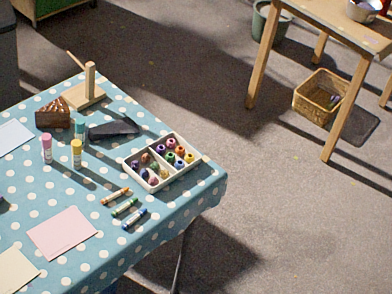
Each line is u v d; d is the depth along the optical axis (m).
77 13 3.323
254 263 2.173
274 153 2.666
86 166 1.465
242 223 2.316
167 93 2.874
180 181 1.479
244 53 3.269
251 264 2.167
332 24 2.246
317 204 2.462
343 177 2.618
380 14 2.394
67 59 2.961
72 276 1.212
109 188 1.422
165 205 1.410
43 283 1.185
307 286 2.126
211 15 3.541
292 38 3.494
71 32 3.160
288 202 2.444
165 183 1.443
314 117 2.857
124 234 1.323
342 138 2.833
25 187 1.377
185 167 1.479
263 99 2.966
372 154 2.779
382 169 2.706
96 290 1.266
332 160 2.695
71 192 1.391
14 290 1.155
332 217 2.417
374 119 3.003
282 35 3.325
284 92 3.045
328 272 2.191
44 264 1.222
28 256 1.229
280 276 2.144
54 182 1.405
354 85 2.331
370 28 2.286
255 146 2.681
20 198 1.348
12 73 2.210
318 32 3.613
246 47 3.321
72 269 1.226
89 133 1.531
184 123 2.723
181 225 1.438
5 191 1.356
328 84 3.087
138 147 1.548
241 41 3.363
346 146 2.791
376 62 3.463
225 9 3.630
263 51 2.615
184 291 2.030
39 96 1.641
